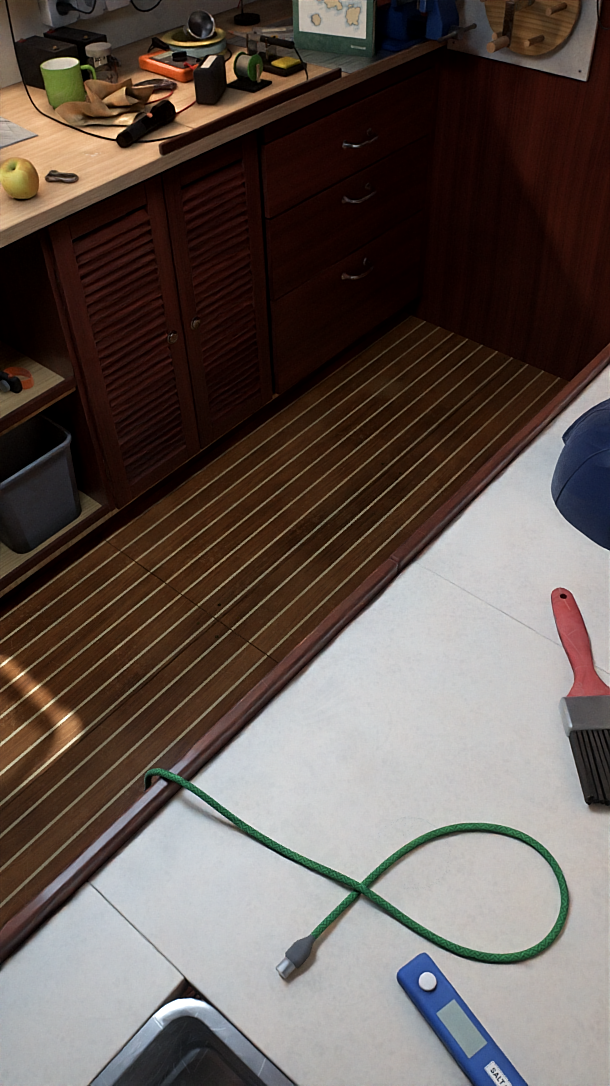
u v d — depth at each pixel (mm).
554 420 1013
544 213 2275
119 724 1770
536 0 1921
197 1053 643
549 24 1934
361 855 656
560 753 711
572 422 1010
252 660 1874
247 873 648
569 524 894
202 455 2336
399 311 2800
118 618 1964
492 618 812
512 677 765
